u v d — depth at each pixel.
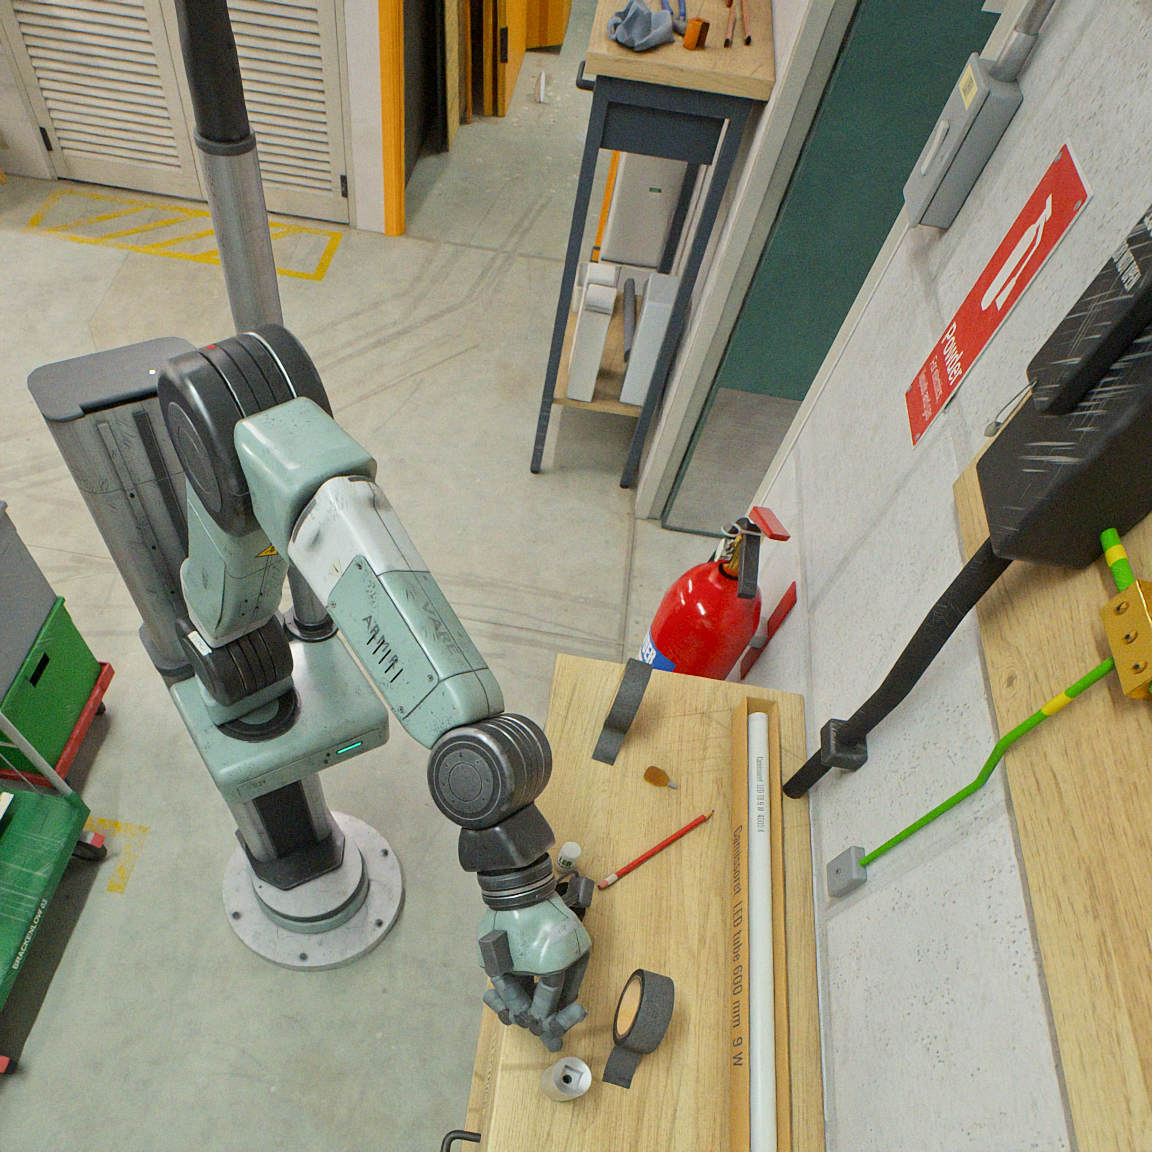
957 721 0.488
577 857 0.602
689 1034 0.578
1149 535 0.346
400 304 2.572
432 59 2.967
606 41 1.394
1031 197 0.508
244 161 0.501
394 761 1.756
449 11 2.750
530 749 0.405
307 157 2.597
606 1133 0.542
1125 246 0.307
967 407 0.544
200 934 1.543
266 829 1.325
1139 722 0.334
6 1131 1.358
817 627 0.738
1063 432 0.346
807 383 1.717
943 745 0.498
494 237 2.798
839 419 0.777
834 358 0.824
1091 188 0.452
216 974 1.508
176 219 2.721
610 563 2.085
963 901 0.450
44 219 2.670
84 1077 1.407
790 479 0.894
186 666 0.884
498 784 0.391
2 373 2.286
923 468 0.590
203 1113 1.392
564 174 3.042
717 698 0.724
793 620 0.805
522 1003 0.492
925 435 0.595
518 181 2.994
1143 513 0.347
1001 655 0.434
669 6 1.446
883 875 0.546
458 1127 1.408
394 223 2.723
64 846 1.397
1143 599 0.327
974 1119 0.409
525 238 2.808
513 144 3.129
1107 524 0.355
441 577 2.023
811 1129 0.552
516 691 1.868
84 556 1.979
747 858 0.614
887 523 0.633
